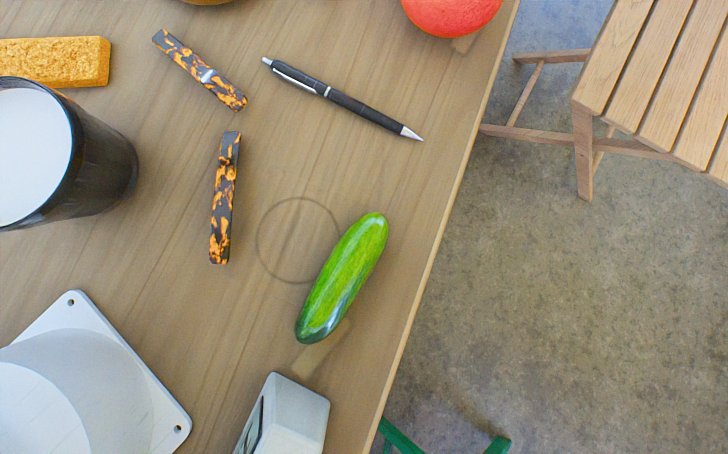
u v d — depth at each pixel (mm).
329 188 318
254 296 300
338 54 341
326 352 293
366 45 343
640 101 624
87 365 247
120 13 344
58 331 279
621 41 644
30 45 320
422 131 329
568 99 633
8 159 230
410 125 330
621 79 633
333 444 281
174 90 331
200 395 286
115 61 335
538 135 896
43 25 340
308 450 222
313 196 316
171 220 310
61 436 213
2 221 223
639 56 640
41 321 288
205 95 331
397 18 349
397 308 301
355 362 293
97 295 298
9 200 225
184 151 321
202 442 280
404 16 349
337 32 345
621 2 659
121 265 302
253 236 309
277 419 228
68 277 300
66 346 255
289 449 221
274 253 307
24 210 224
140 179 316
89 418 220
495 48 345
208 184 316
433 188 320
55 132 234
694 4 667
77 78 316
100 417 228
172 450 273
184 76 334
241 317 297
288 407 247
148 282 300
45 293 297
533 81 1009
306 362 292
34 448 206
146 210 311
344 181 319
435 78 338
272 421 226
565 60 980
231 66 336
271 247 308
